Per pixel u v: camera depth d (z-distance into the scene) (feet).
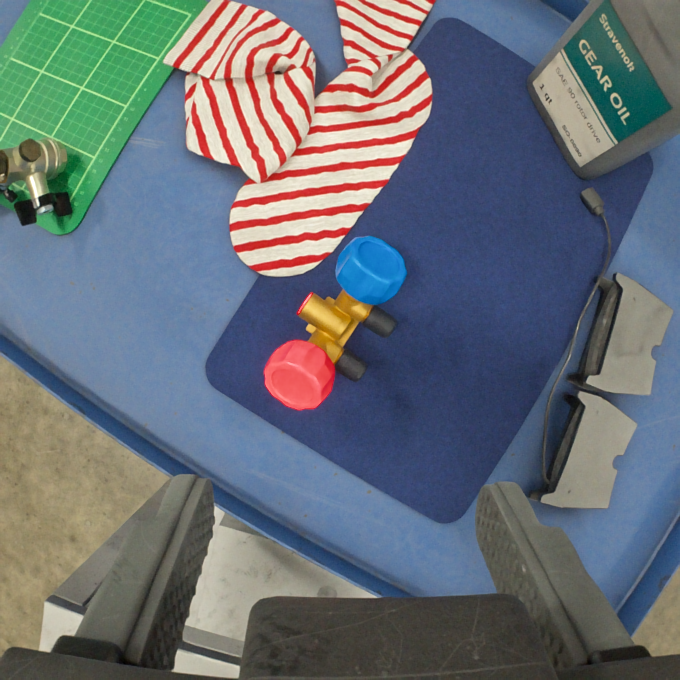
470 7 1.325
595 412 1.238
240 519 1.205
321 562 1.222
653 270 1.348
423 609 0.174
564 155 1.313
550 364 1.330
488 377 1.325
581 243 1.331
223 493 1.289
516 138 1.323
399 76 1.303
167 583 0.333
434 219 1.318
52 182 1.285
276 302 1.307
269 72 1.273
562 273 1.330
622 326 1.233
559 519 1.344
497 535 0.438
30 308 1.294
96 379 1.302
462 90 1.318
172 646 0.331
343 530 1.325
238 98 1.285
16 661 0.204
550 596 0.327
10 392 4.059
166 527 0.391
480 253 1.322
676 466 1.355
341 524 1.325
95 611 0.293
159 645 0.298
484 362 1.324
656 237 1.347
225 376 1.304
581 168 1.279
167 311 1.307
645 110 0.920
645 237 1.346
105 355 1.302
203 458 1.312
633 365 1.239
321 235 1.300
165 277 1.306
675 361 1.352
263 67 1.239
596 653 0.265
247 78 1.277
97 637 0.271
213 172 1.307
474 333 1.323
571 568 0.353
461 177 1.319
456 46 1.316
